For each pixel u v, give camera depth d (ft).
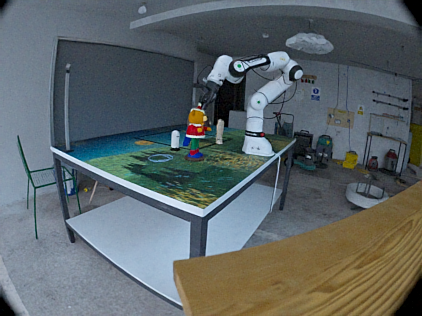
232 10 7.272
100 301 3.405
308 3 5.557
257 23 9.434
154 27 9.817
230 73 3.792
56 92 4.312
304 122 17.184
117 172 3.203
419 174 12.455
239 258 0.834
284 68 4.277
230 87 22.689
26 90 6.209
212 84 3.951
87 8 6.977
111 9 7.603
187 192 2.722
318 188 10.074
